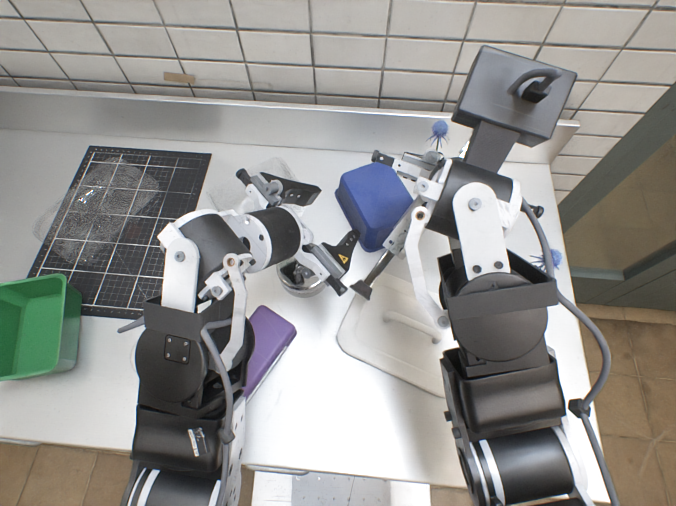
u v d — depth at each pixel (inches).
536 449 11.36
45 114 25.21
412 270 10.91
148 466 12.43
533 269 10.67
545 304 9.71
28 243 23.01
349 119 23.12
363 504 29.59
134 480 12.31
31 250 22.80
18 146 26.30
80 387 19.39
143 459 11.69
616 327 54.47
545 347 10.20
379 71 21.33
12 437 18.44
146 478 12.38
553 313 20.78
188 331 10.76
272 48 20.65
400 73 21.32
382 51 20.21
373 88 22.41
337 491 29.99
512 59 9.94
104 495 46.31
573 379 19.29
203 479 12.54
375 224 21.02
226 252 11.58
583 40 18.69
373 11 18.35
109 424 18.63
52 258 22.42
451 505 45.48
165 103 23.33
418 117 22.48
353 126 23.62
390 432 18.34
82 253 22.54
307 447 18.10
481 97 10.15
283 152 25.82
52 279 19.85
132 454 11.78
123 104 23.73
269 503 30.02
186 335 10.82
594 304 56.00
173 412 11.33
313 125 23.86
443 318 10.87
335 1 18.09
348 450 18.02
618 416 49.47
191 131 25.39
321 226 23.30
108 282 21.72
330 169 25.16
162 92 24.19
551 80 8.69
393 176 22.41
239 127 24.63
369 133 24.04
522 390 10.72
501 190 10.28
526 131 10.10
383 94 22.74
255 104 22.92
